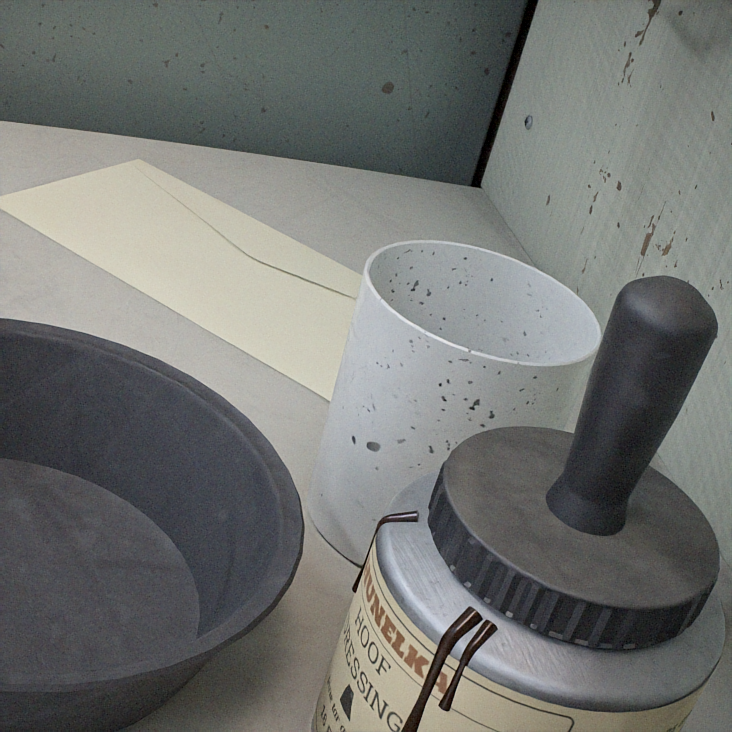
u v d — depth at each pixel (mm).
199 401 447
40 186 667
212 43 766
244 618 361
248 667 415
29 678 324
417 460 438
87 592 420
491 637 323
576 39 687
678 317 304
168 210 675
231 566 417
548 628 320
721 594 503
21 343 457
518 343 490
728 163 540
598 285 646
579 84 680
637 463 326
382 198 753
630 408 316
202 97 784
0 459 464
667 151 590
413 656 333
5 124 727
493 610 328
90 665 394
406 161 829
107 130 787
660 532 344
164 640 410
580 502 335
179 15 753
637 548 336
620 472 327
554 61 711
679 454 561
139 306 589
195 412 447
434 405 426
